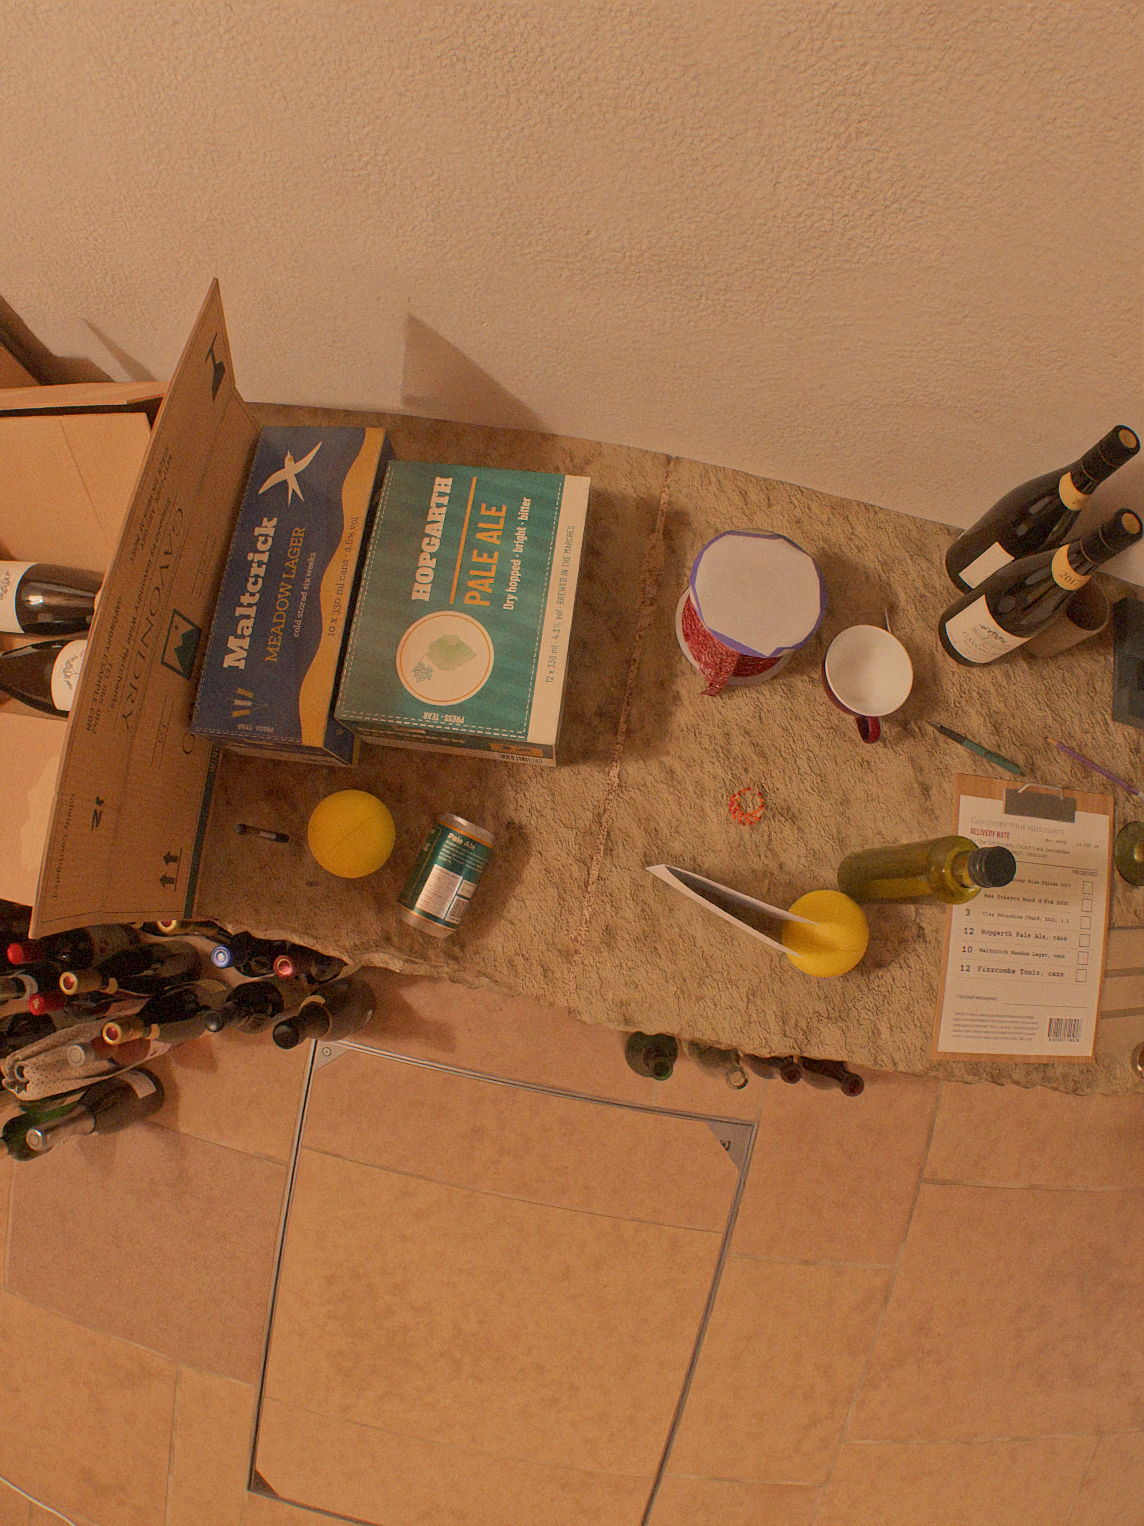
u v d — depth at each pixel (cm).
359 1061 118.7
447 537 71.4
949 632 79.6
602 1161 116.0
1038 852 77.9
